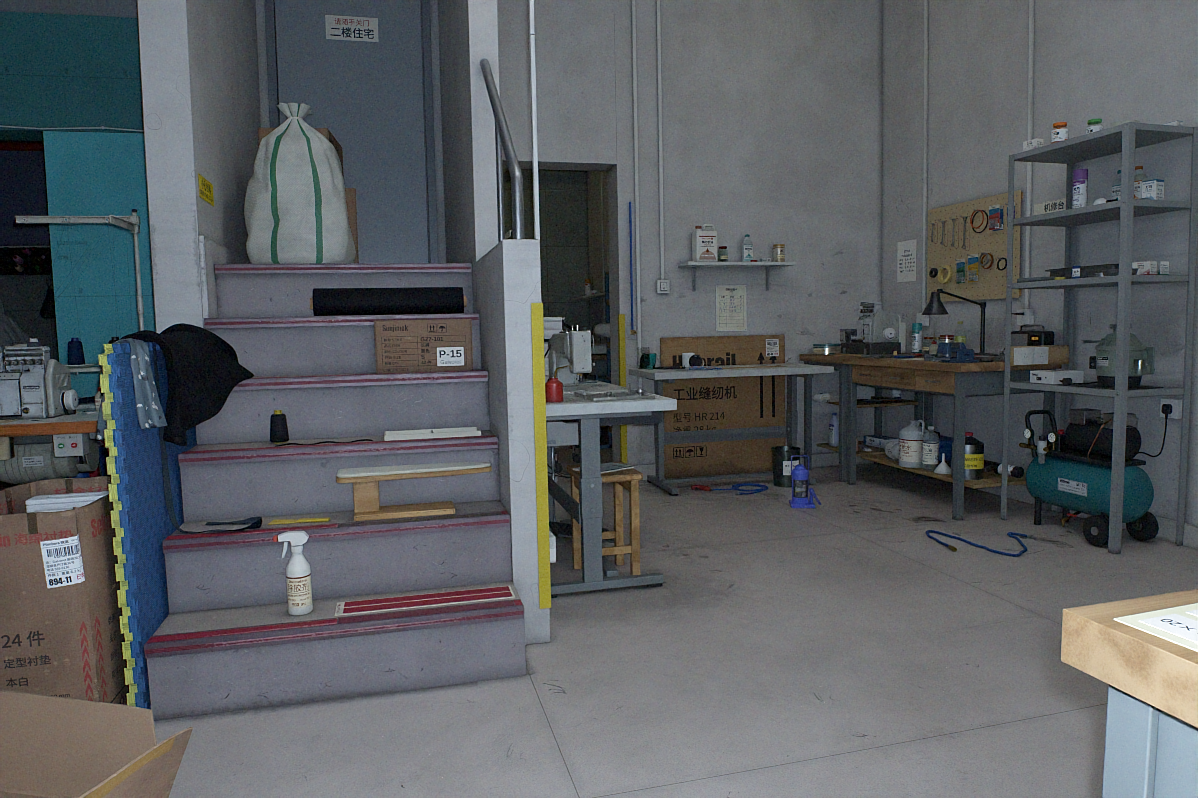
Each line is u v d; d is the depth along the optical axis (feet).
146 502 7.278
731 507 14.795
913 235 17.529
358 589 8.086
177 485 8.339
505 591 8.121
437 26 15.782
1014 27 14.382
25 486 7.497
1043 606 9.303
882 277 18.719
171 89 9.579
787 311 18.229
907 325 17.883
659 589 10.272
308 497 8.641
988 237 15.209
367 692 7.412
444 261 16.196
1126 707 2.045
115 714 4.028
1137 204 10.885
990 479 13.900
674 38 17.032
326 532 7.899
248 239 10.863
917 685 7.371
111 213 14.550
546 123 16.489
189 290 9.817
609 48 16.694
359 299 10.314
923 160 17.073
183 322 9.829
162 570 7.665
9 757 4.197
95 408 10.267
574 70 16.546
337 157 11.407
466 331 9.878
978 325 15.687
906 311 17.895
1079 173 12.140
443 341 9.807
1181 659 1.789
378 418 9.525
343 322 10.018
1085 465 12.108
